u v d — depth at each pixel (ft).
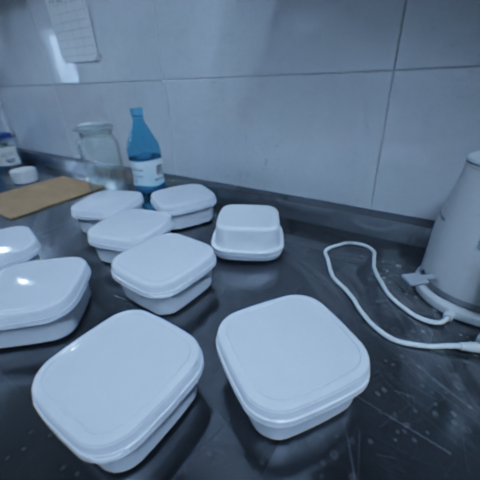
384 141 2.029
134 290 1.518
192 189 2.619
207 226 2.499
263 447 1.003
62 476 0.959
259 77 2.322
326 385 0.943
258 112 2.448
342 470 0.935
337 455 0.972
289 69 2.174
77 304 1.520
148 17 2.645
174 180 3.164
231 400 1.155
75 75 3.515
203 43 2.460
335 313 1.543
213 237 2.130
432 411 1.081
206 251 1.700
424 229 2.011
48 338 1.427
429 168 1.948
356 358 1.025
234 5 2.200
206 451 1.001
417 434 1.016
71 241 2.372
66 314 1.429
